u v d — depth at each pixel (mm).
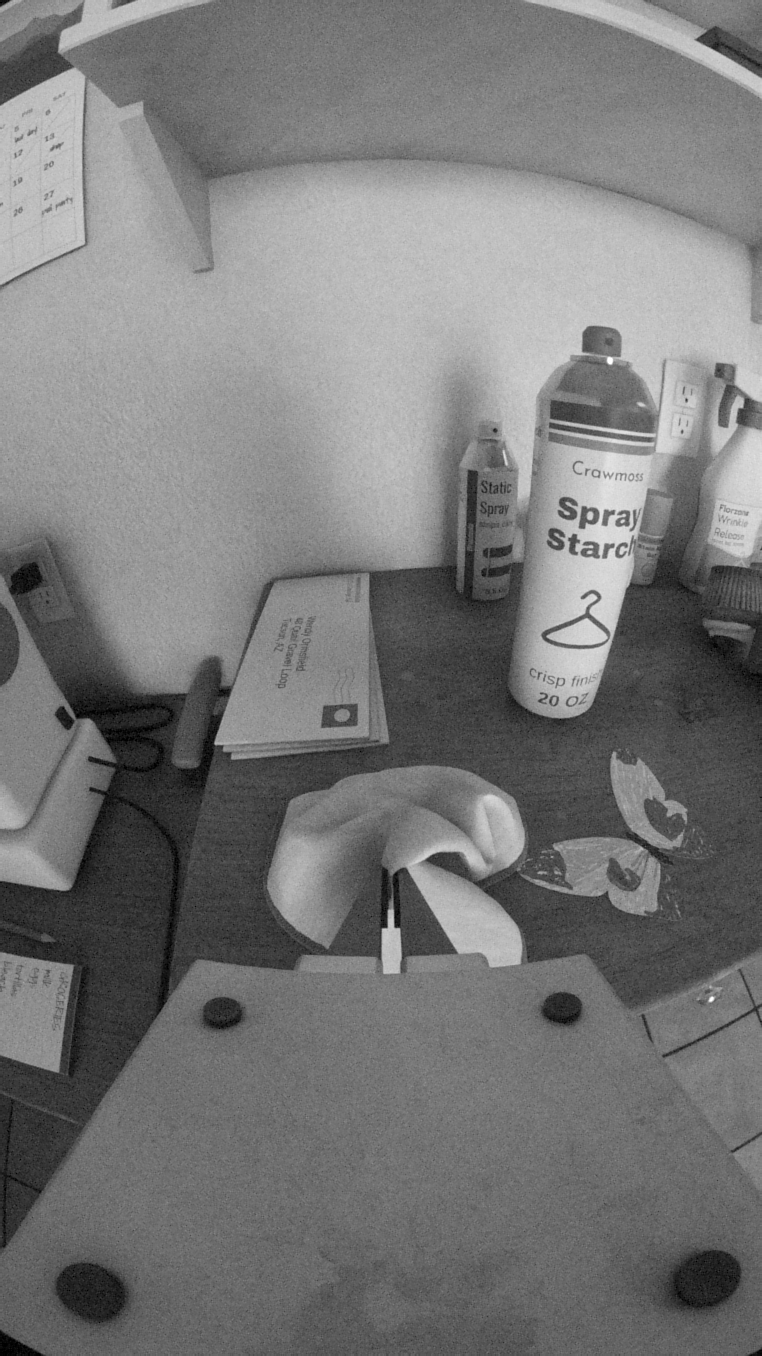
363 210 248
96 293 251
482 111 136
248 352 323
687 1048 611
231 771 259
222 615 494
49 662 499
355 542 459
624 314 315
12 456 328
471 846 175
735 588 304
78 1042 205
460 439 399
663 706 287
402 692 314
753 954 140
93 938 283
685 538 487
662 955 153
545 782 244
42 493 363
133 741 484
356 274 288
